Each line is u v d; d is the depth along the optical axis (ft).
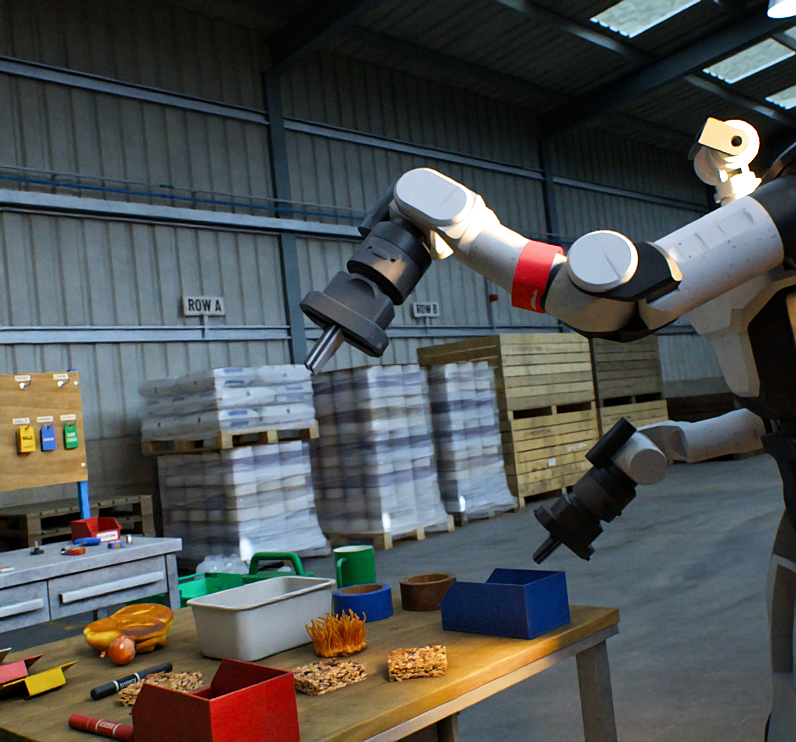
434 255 4.001
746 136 3.979
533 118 46.050
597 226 49.679
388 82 38.355
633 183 52.938
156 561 10.179
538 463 33.381
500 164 43.548
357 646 4.487
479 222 3.665
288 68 33.130
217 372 23.440
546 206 45.991
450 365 29.674
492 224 3.696
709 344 58.008
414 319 38.137
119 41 29.181
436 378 29.726
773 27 37.616
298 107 34.499
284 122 33.888
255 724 3.173
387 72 38.375
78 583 9.501
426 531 28.477
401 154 38.480
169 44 30.558
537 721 10.716
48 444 11.287
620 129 51.310
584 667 4.814
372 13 33.810
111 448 27.312
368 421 26.398
